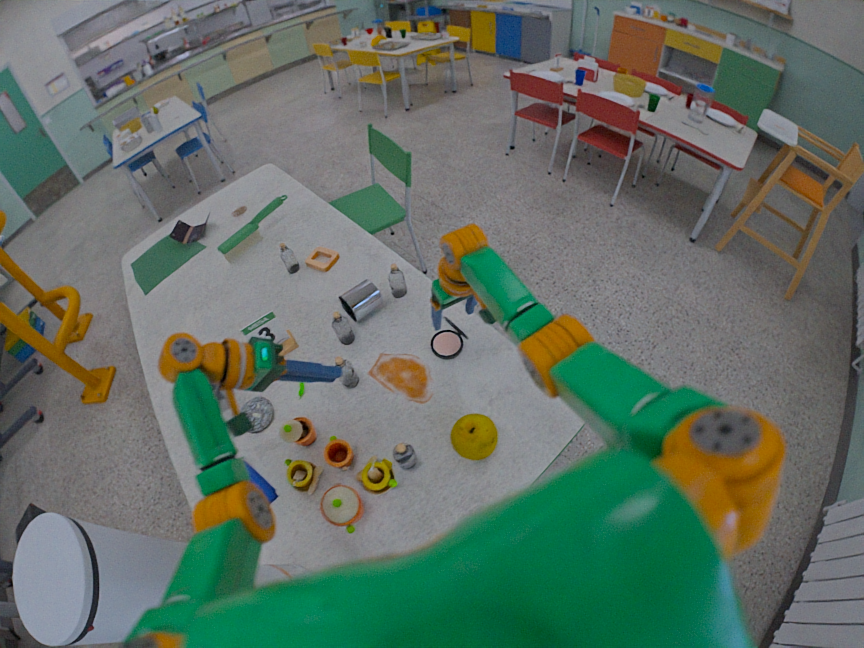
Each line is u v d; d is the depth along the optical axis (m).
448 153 2.540
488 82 3.496
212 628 0.110
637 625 0.087
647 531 0.109
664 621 0.086
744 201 1.440
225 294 1.002
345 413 0.740
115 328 1.890
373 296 0.847
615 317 1.531
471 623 0.105
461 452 0.614
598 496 0.128
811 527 0.778
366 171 2.507
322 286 0.968
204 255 1.135
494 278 0.428
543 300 1.639
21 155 2.959
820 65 1.548
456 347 0.796
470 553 0.126
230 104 4.337
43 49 2.427
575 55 2.226
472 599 0.110
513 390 0.727
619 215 1.949
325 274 0.995
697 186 2.085
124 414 1.505
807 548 0.733
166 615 0.157
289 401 0.770
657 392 0.222
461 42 4.374
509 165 2.365
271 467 0.681
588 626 0.091
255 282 1.014
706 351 1.351
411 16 4.241
